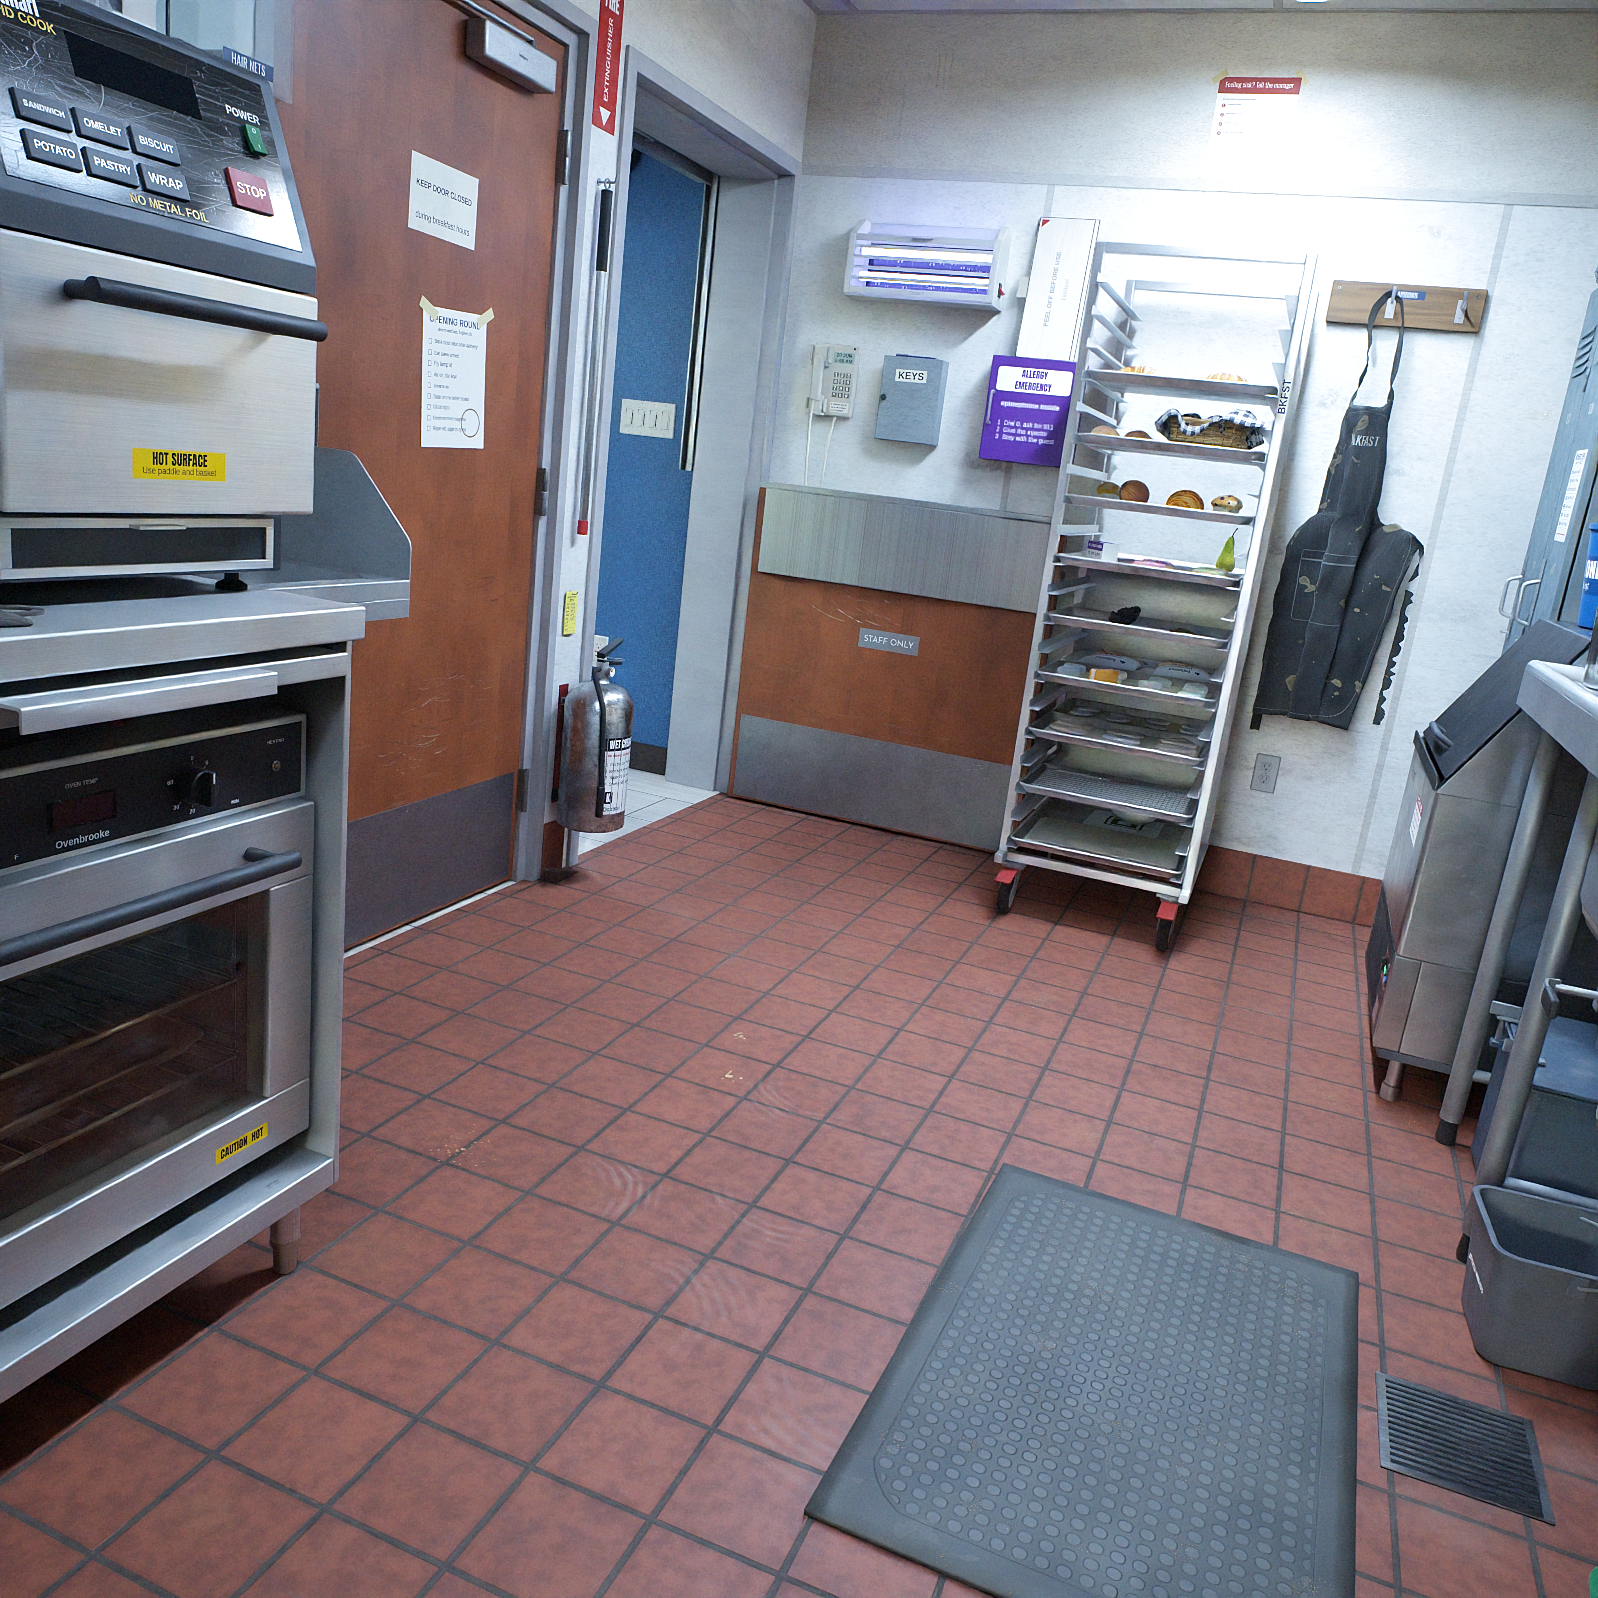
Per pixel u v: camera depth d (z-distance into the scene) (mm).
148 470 1294
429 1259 1799
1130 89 3624
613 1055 2464
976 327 3910
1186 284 3585
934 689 4056
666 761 4534
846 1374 1669
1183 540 3809
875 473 4116
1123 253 3139
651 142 3685
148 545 1364
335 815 1596
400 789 2837
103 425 1237
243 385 1384
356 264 2399
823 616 4147
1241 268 3609
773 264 4043
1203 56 3540
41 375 1167
